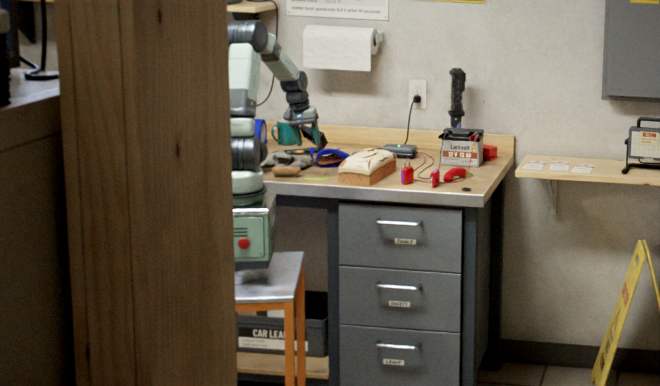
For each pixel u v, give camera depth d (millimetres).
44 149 1228
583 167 3846
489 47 3974
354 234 3505
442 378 3569
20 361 1206
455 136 3772
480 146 3799
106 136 1227
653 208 4026
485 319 4011
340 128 4069
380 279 3525
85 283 1266
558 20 3929
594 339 4148
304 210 4168
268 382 3946
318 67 3918
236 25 3072
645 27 3800
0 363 1171
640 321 4115
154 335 1283
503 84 3995
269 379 3665
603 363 3895
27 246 1206
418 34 3992
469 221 3476
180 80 1314
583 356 4162
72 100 1223
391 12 3986
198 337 1404
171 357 1330
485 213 3885
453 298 3512
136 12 1200
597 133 3994
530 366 4170
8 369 1185
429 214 3466
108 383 1286
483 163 3853
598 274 4096
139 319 1266
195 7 1353
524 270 4123
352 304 3552
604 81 3881
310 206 3532
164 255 1297
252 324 3757
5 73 1162
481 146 3819
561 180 4041
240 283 3017
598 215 4053
